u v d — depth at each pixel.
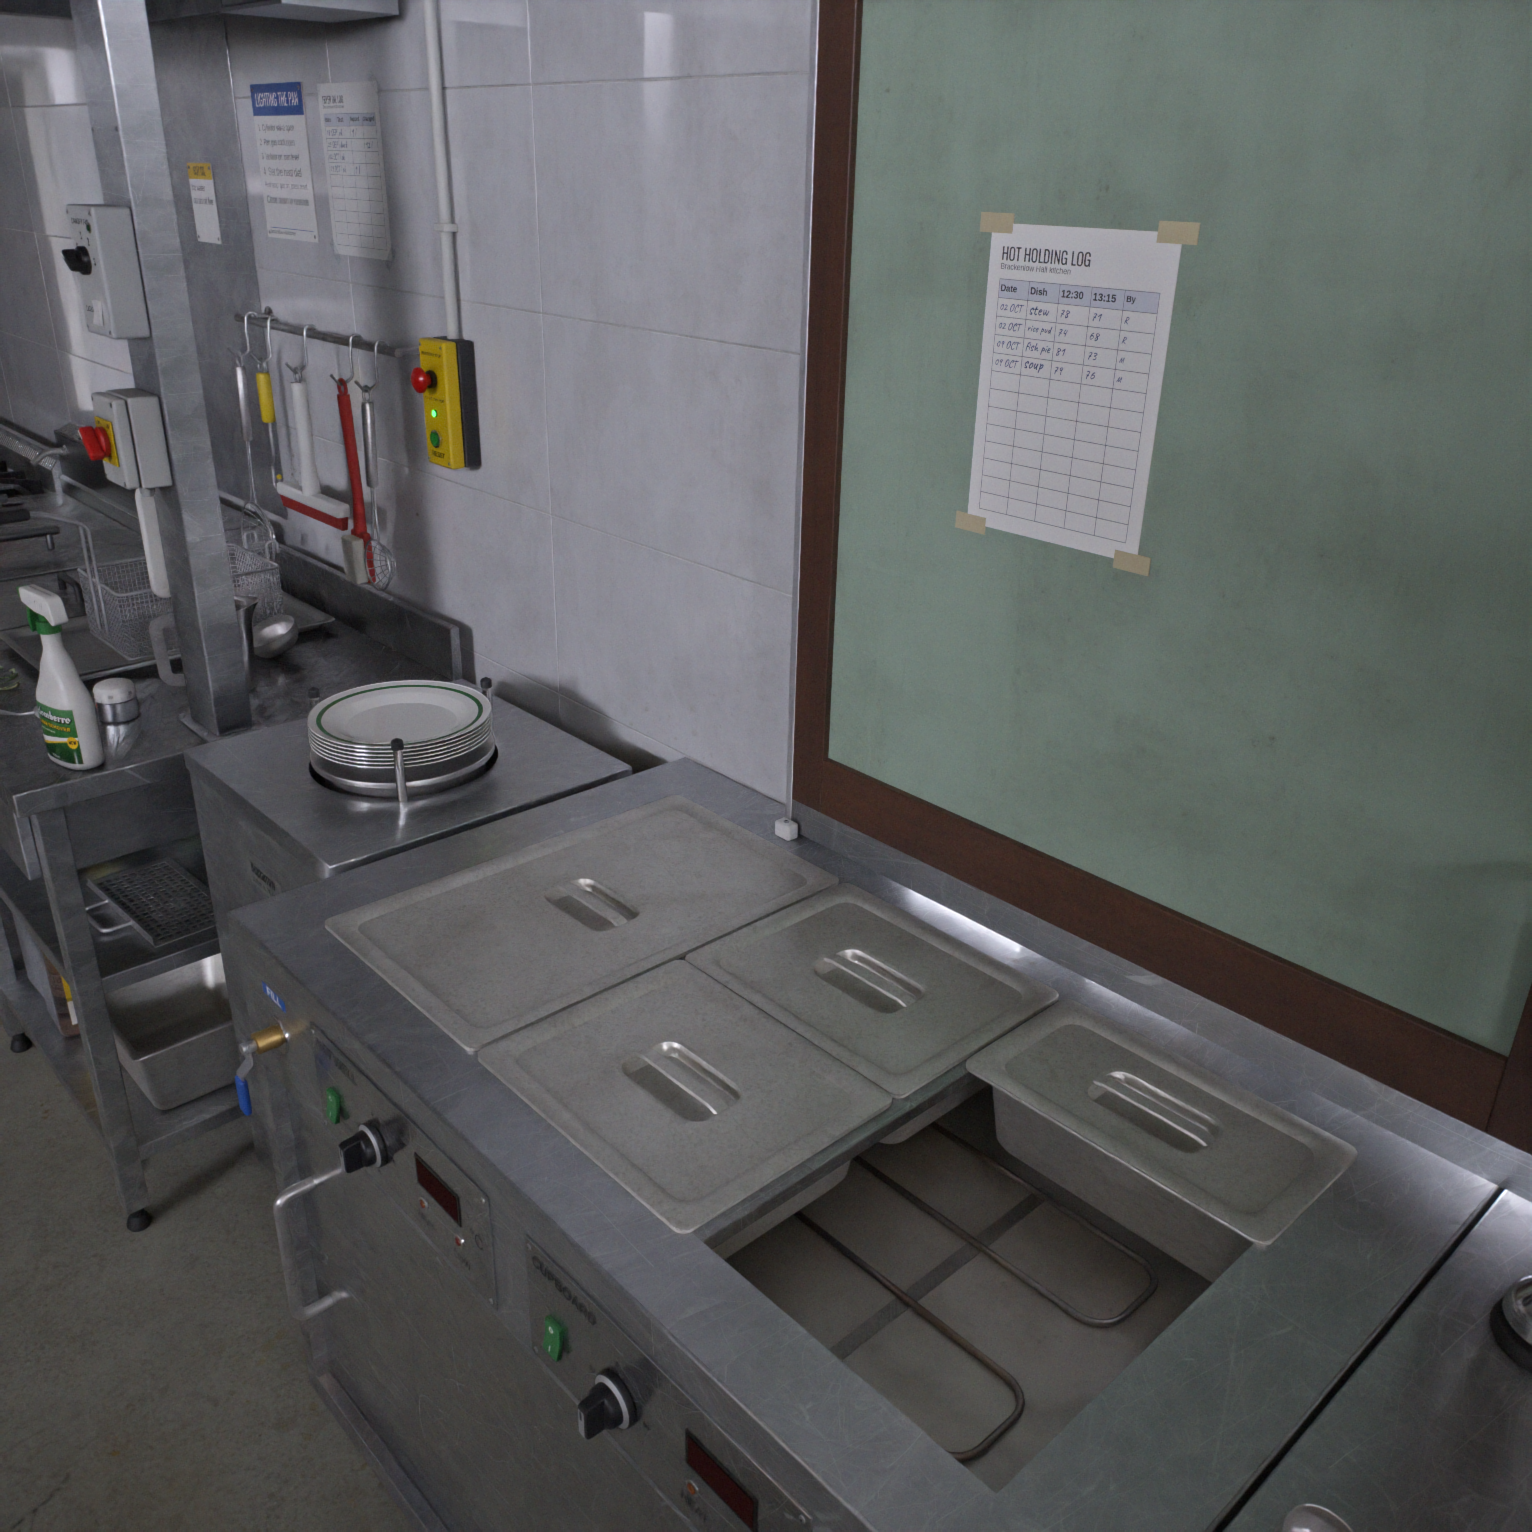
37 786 1.944
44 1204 2.358
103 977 2.113
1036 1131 1.285
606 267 1.821
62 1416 1.964
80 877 2.402
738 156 1.583
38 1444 1.921
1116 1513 0.878
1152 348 1.206
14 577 2.892
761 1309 1.028
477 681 2.407
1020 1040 1.345
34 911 2.292
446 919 1.545
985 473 1.382
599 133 1.757
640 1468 1.119
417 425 2.319
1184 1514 0.878
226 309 2.773
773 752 1.835
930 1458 0.912
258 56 2.387
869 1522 0.869
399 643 2.490
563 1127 1.208
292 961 1.458
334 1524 1.818
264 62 2.377
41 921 2.263
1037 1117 1.276
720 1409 0.974
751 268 1.617
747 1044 1.338
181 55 2.610
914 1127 1.344
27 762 2.019
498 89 1.893
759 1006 1.389
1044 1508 0.880
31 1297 2.166
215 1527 1.811
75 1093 2.375
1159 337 1.198
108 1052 2.155
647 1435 1.084
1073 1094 1.277
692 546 1.845
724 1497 1.008
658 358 1.791
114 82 1.730
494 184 1.961
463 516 2.286
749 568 1.768
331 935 1.508
